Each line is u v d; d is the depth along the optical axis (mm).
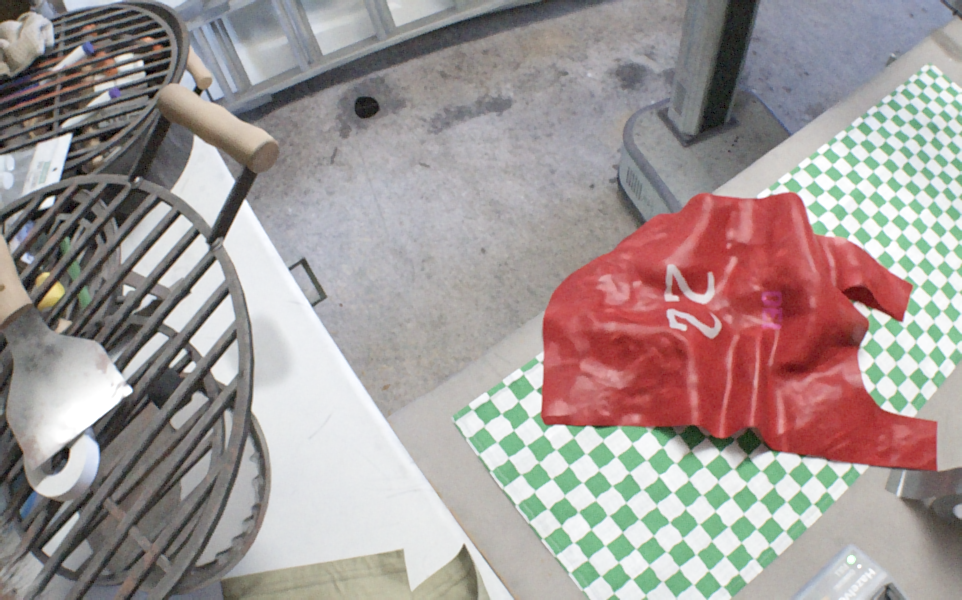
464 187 2013
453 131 2113
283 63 2259
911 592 583
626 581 623
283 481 676
